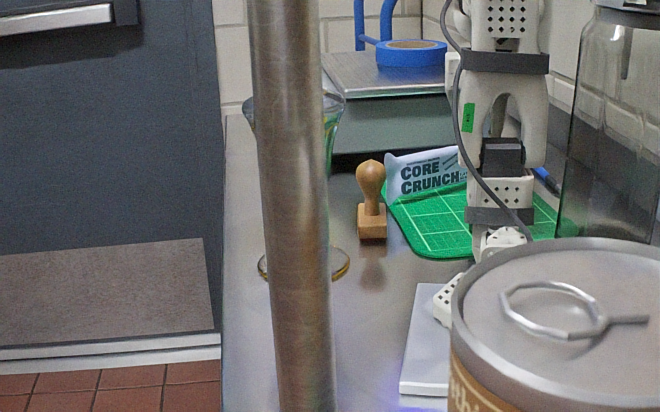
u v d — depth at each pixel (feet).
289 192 0.838
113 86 5.907
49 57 5.722
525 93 1.732
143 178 6.255
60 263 6.432
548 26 3.405
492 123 2.324
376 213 2.420
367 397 1.592
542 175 2.872
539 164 1.806
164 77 5.948
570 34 3.172
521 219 1.769
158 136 6.134
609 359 0.605
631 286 0.726
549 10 3.367
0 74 5.701
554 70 3.401
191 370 6.608
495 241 1.698
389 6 4.336
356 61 3.594
